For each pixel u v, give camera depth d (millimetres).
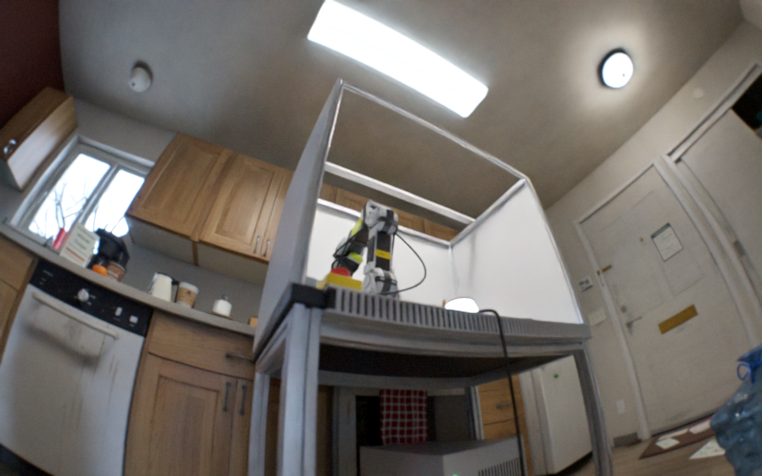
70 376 466
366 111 1992
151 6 1125
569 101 1914
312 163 608
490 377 1036
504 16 1457
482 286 1326
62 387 423
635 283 1819
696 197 1471
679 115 1680
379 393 1034
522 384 1552
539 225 1135
